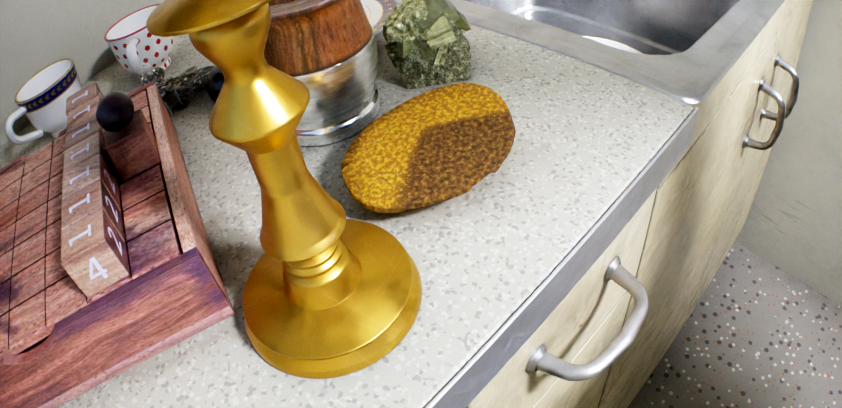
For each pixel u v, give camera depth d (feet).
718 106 1.532
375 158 0.996
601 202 0.975
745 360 3.765
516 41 1.354
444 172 0.961
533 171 1.039
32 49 1.376
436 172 0.963
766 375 3.663
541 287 0.873
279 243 0.728
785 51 2.311
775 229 4.036
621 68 1.247
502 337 0.841
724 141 1.852
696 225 2.132
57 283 0.782
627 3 2.333
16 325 0.736
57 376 0.771
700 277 3.135
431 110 1.033
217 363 0.844
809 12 2.639
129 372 0.846
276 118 0.579
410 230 0.976
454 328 0.845
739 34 1.350
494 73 1.263
